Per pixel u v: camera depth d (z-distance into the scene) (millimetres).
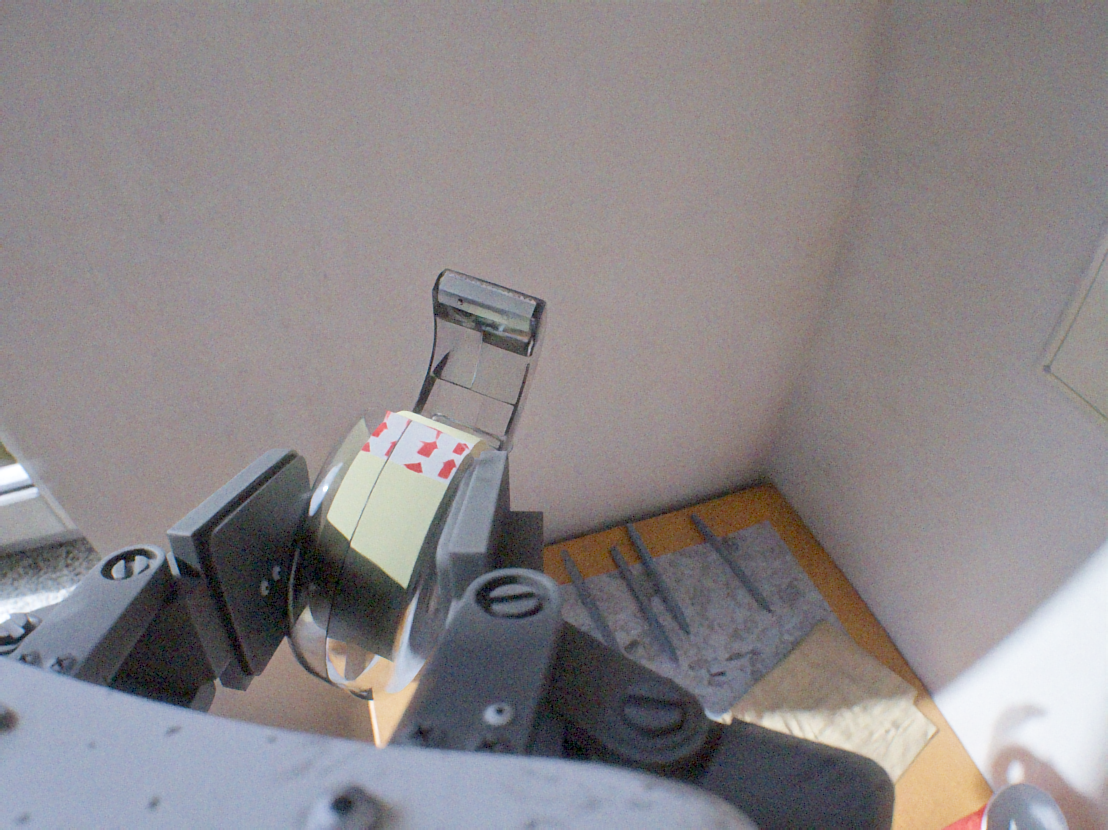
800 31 296
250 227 277
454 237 330
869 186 384
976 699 349
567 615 482
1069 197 224
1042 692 284
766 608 479
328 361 355
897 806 326
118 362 291
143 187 235
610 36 272
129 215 240
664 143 331
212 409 342
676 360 465
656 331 436
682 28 279
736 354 486
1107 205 202
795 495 582
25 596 402
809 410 533
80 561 448
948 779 335
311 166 269
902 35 296
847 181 395
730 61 302
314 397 368
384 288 336
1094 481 244
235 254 283
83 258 241
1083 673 251
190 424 342
